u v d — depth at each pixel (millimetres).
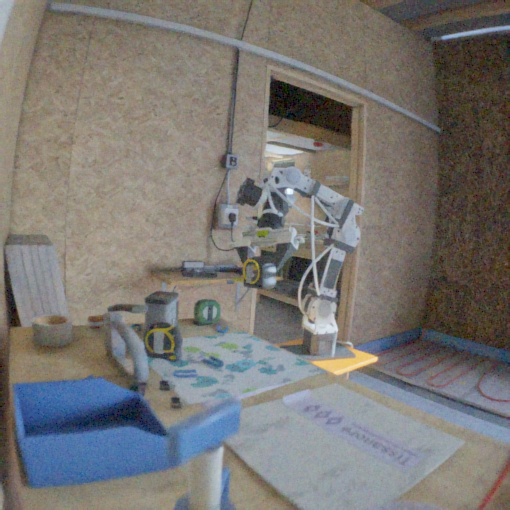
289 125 3756
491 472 364
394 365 2797
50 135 1546
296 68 2289
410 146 3082
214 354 834
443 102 3297
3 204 962
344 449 467
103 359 734
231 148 2068
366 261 2868
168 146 1893
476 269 3072
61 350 744
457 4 2421
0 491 279
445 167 3328
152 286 1938
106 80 1654
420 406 2123
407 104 3020
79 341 817
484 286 2982
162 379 677
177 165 1936
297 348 1147
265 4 2093
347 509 338
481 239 3020
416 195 3195
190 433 150
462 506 311
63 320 828
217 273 2014
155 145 1853
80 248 1705
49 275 1149
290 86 5251
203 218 2058
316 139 3979
